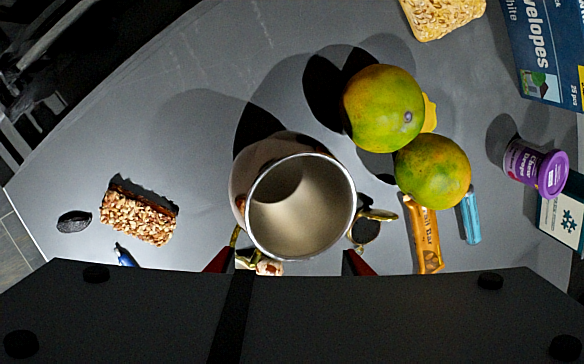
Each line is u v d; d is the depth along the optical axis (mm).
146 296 67
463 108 399
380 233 417
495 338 51
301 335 57
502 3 368
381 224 414
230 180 299
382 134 312
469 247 468
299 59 336
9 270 1189
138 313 60
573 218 414
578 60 298
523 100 424
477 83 395
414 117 312
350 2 331
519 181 426
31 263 1209
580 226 402
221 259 142
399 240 428
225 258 145
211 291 71
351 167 383
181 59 310
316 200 353
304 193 365
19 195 302
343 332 57
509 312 59
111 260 345
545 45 337
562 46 312
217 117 333
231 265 147
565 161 375
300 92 346
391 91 301
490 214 462
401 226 423
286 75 338
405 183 350
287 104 346
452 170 322
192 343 53
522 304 61
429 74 375
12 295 59
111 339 51
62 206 317
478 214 455
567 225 429
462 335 54
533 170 388
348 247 411
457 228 450
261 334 57
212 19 306
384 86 302
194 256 367
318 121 359
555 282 586
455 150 327
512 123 428
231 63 322
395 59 360
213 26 308
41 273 71
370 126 312
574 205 408
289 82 341
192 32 305
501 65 398
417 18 335
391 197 407
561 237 445
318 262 407
